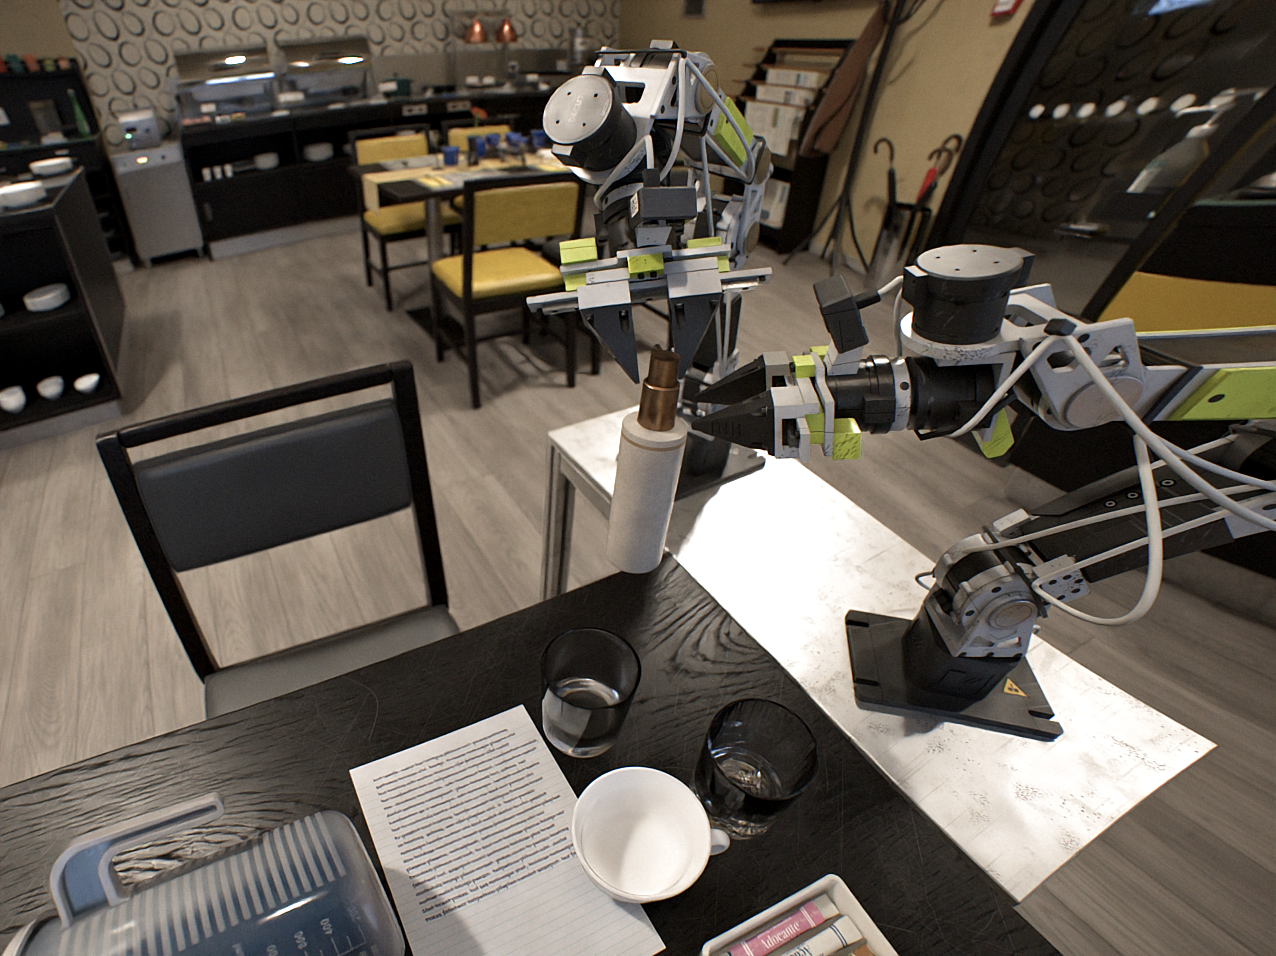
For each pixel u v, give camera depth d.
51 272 2.327
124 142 3.987
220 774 0.515
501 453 2.178
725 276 0.482
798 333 2.928
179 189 3.869
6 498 2.066
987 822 0.504
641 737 0.537
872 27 2.842
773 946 0.376
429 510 0.989
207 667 0.959
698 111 0.490
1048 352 0.359
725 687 0.573
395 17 4.242
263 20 3.917
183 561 0.863
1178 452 0.393
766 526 0.837
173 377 2.745
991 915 0.403
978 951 0.388
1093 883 1.030
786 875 0.431
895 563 0.768
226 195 3.948
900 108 3.135
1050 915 0.993
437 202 2.611
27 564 1.791
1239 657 1.397
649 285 0.498
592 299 0.499
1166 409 0.384
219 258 4.177
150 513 0.819
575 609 0.660
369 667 0.608
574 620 0.648
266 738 0.545
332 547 1.832
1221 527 0.437
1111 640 1.434
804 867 0.435
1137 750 0.553
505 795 0.500
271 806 0.493
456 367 2.688
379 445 0.901
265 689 0.915
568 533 1.146
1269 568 1.424
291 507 0.889
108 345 2.357
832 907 0.398
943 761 0.551
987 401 0.382
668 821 0.457
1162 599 1.536
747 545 0.810
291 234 4.319
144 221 3.885
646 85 0.455
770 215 4.135
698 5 4.122
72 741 1.317
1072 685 0.608
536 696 0.577
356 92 4.071
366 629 1.018
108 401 2.382
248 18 3.874
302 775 0.516
